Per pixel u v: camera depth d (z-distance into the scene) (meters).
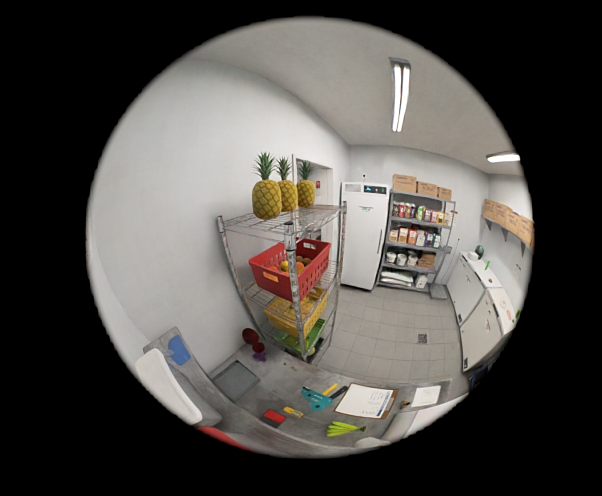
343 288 2.520
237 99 0.395
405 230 1.982
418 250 2.237
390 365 0.961
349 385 0.428
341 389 0.398
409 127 0.987
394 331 1.447
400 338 1.302
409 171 1.881
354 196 1.881
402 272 2.293
